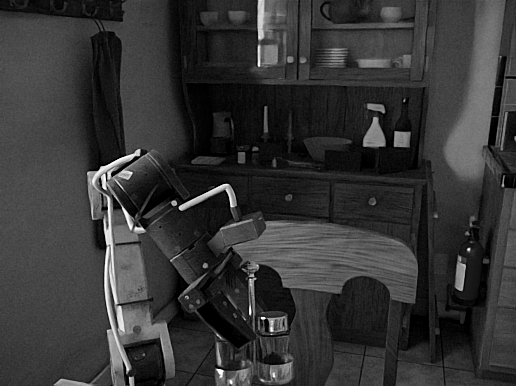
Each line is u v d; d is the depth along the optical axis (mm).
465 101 2452
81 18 1834
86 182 1942
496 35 2341
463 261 2133
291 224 1137
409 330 2643
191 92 2549
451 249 2663
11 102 1547
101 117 1855
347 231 1105
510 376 2214
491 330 2109
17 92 1567
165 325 844
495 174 2061
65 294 1874
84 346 2016
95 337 2086
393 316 1105
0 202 1537
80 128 1880
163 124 2508
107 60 1827
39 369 1769
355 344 2517
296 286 1150
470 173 2535
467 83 2428
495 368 2149
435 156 2557
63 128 1788
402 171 2298
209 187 2422
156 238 616
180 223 610
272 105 2690
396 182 2197
